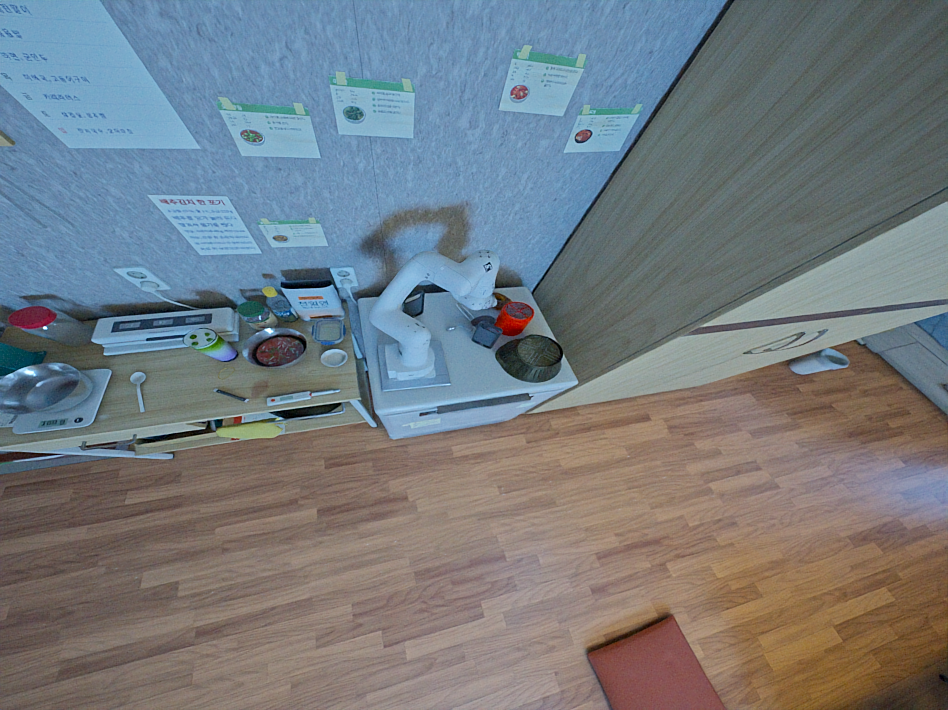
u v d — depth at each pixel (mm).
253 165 666
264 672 1159
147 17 444
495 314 1161
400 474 1587
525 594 1380
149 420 881
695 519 1640
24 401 837
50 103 512
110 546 1301
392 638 1251
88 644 1144
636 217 806
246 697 1121
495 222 960
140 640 1165
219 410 919
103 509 1365
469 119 656
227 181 689
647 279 810
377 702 1152
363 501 1501
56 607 1186
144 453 1298
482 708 1176
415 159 719
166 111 550
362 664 1201
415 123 644
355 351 1566
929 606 1549
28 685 1076
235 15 457
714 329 748
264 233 840
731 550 1579
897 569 1626
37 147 567
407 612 1300
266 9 457
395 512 1492
